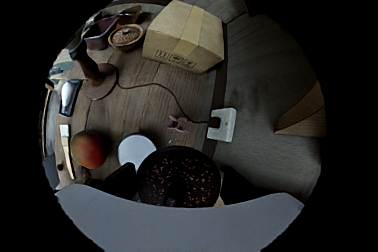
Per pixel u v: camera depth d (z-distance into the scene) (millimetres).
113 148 312
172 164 95
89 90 246
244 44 245
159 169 94
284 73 131
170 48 268
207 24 252
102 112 292
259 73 201
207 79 436
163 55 309
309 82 66
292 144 114
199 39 241
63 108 192
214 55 267
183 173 93
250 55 225
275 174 131
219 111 291
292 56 92
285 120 100
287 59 112
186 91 405
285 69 126
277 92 155
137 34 247
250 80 229
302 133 84
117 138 317
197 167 93
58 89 583
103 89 269
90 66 157
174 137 395
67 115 220
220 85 346
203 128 391
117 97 310
